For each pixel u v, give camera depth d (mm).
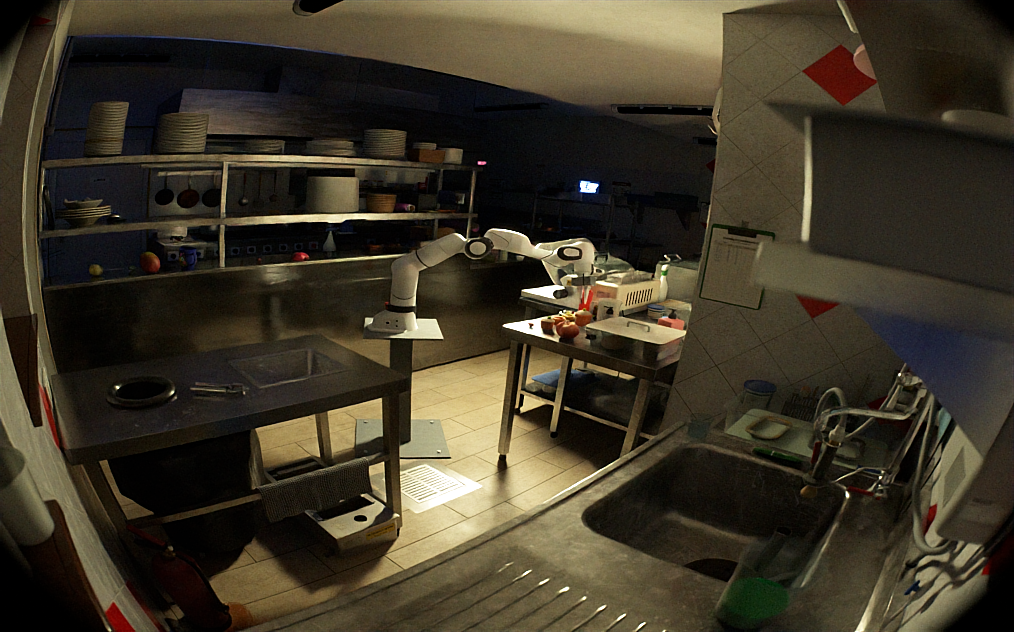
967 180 186
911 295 234
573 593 670
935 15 389
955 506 345
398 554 1666
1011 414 311
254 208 4917
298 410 1338
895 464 880
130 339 2101
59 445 850
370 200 3017
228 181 4604
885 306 245
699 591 659
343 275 2974
